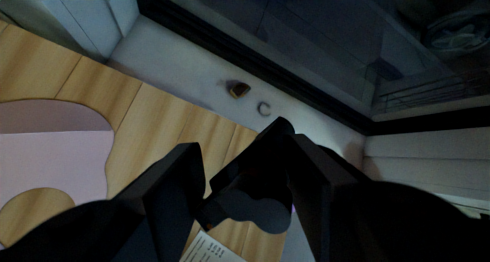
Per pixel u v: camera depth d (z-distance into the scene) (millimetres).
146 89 374
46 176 301
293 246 952
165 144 375
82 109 325
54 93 319
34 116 291
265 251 425
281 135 89
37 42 319
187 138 392
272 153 60
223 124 425
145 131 364
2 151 286
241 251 406
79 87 333
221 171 68
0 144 286
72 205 310
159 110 378
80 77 336
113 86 353
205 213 52
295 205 57
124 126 352
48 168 303
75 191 312
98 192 323
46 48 323
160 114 378
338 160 50
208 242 381
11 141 291
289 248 971
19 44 310
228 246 396
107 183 331
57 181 305
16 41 309
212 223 52
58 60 327
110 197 331
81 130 305
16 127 275
